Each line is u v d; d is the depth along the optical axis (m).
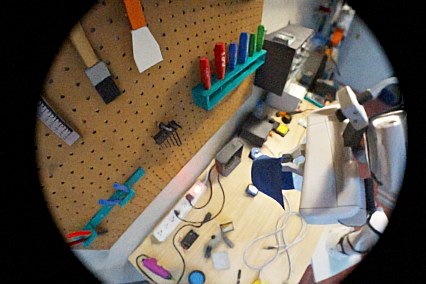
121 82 0.197
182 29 0.232
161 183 0.433
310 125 0.241
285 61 0.541
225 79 0.361
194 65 0.309
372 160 0.135
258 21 0.414
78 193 0.203
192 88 0.343
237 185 0.671
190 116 0.395
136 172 0.314
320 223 0.152
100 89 0.154
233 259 0.493
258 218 0.583
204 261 0.491
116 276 0.486
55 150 0.147
